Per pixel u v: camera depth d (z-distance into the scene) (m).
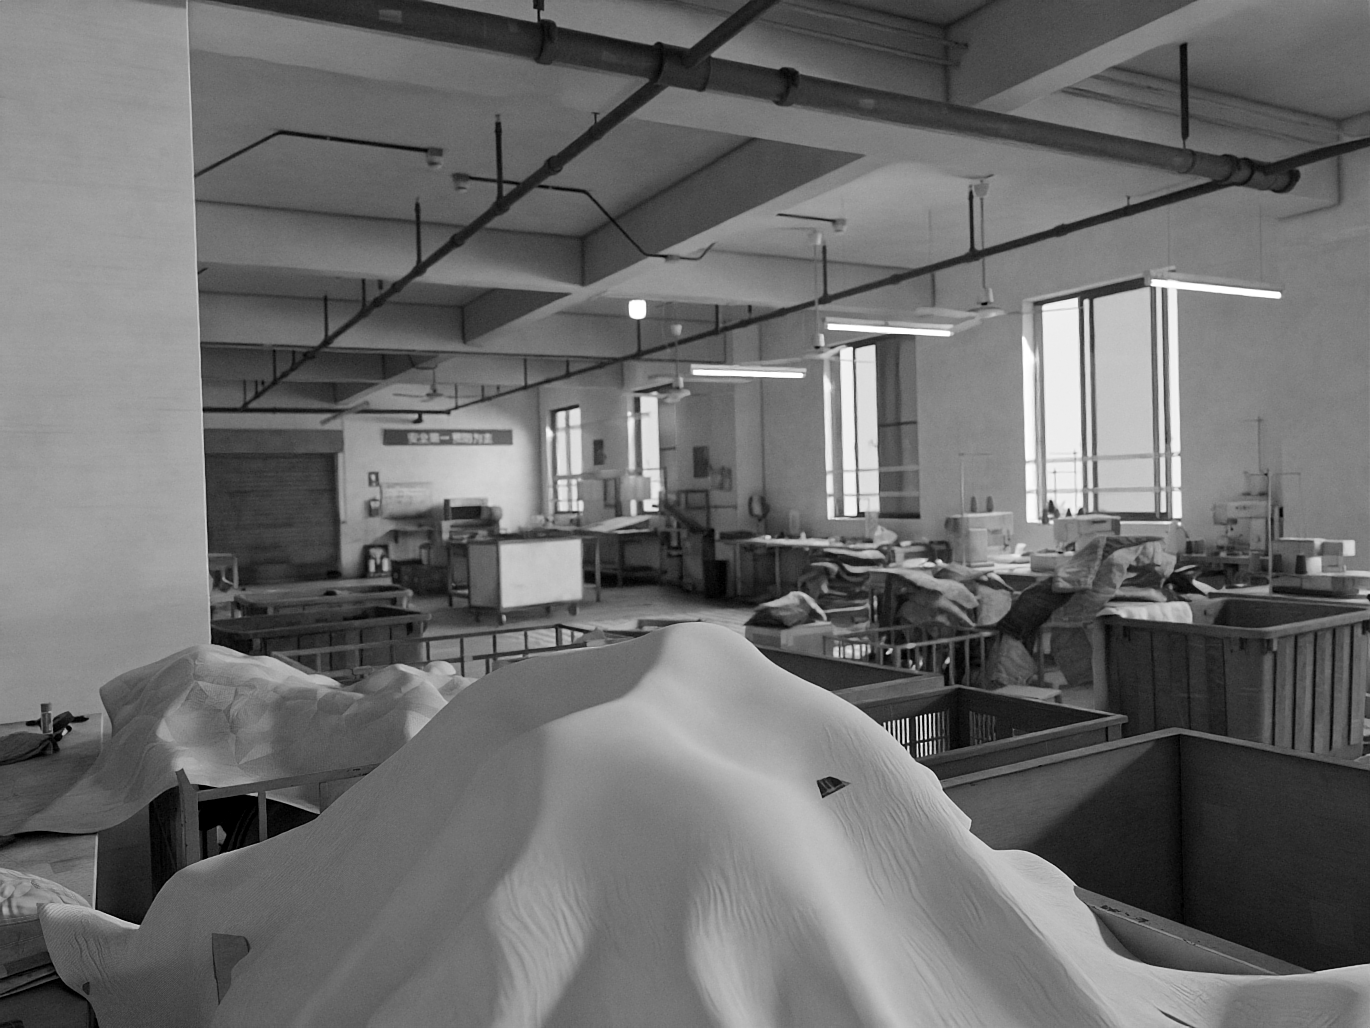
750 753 1.032
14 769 2.456
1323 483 6.626
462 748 1.129
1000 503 9.923
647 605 12.845
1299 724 4.140
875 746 1.089
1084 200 8.131
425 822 1.100
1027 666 5.572
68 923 1.412
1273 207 6.519
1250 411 7.720
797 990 0.788
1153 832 2.097
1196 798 2.105
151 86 3.219
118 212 3.178
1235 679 4.045
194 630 3.277
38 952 1.390
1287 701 4.100
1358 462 6.436
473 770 1.103
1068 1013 0.885
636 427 17.018
